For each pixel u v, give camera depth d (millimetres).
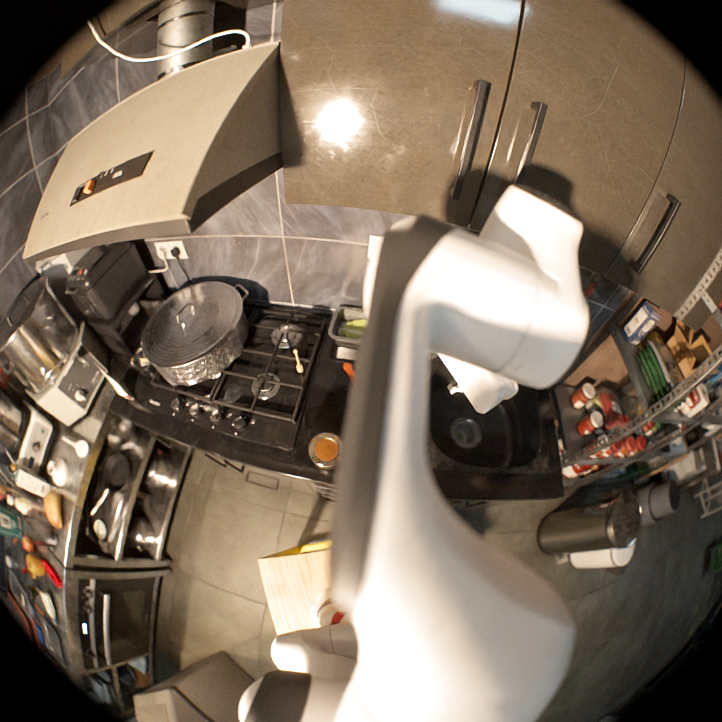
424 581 69
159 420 698
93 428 629
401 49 166
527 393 911
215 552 1103
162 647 570
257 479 1275
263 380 793
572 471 1309
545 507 1380
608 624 681
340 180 335
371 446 101
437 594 65
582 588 966
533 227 161
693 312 317
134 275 751
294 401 789
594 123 169
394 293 141
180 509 1209
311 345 921
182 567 991
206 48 189
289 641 273
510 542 1254
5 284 296
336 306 1002
